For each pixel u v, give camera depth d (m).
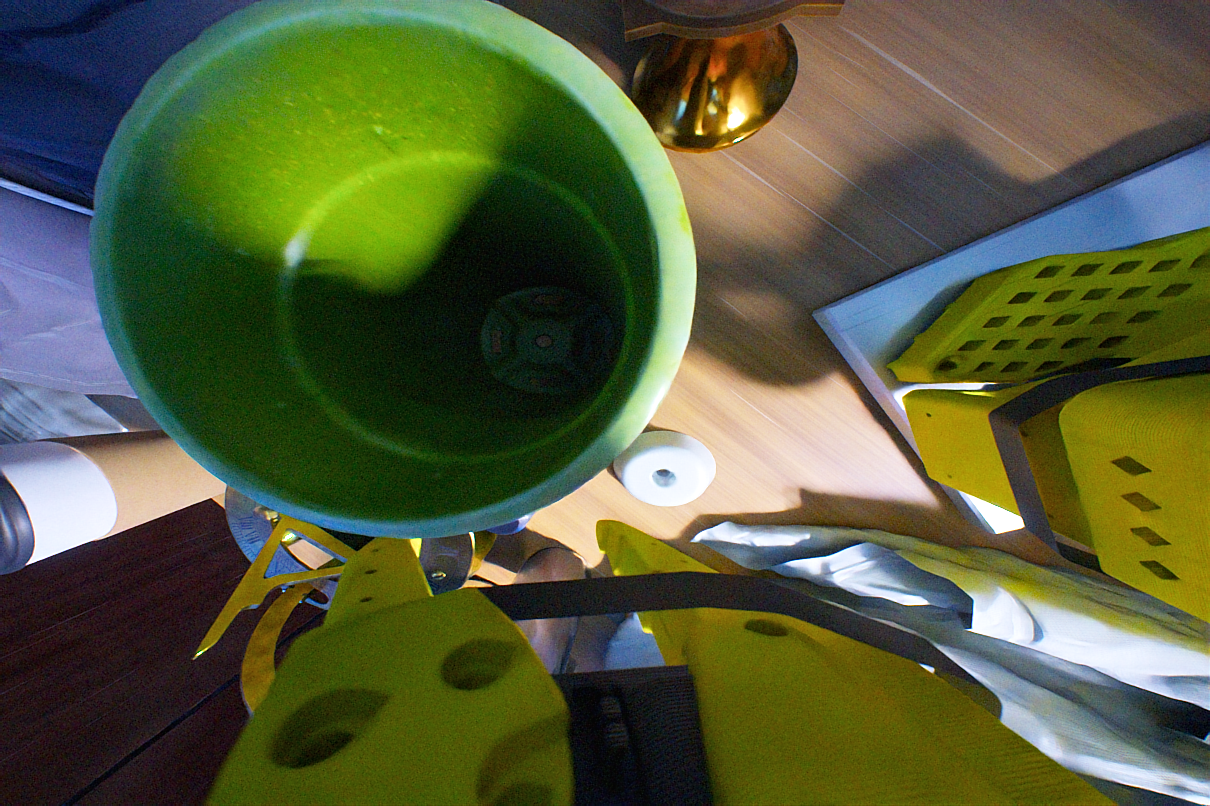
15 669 0.258
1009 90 0.116
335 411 0.094
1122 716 0.110
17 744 0.235
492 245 0.116
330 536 0.145
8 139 0.088
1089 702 0.113
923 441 0.101
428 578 0.148
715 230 0.142
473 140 0.069
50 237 0.109
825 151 0.130
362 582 0.057
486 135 0.066
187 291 0.075
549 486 0.055
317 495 0.070
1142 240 0.108
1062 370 0.118
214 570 0.375
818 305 0.140
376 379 0.112
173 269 0.072
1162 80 0.109
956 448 0.089
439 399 0.126
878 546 0.135
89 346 0.143
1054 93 0.114
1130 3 0.107
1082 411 0.056
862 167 0.128
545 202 0.080
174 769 0.263
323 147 0.071
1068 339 0.103
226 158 0.067
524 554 0.192
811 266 0.138
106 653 0.288
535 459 0.073
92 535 0.137
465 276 0.132
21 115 0.085
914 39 0.119
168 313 0.073
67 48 0.079
